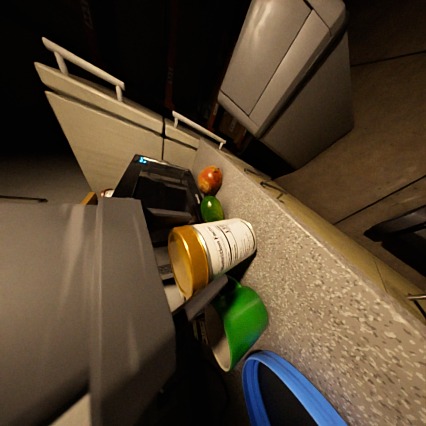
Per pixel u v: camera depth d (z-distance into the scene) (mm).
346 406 94
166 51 706
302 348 126
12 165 605
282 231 153
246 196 220
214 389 304
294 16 279
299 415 121
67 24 696
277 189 310
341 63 336
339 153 634
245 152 1360
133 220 64
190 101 1200
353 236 579
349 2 602
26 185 561
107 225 53
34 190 561
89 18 522
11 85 782
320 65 330
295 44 306
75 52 573
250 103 430
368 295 87
